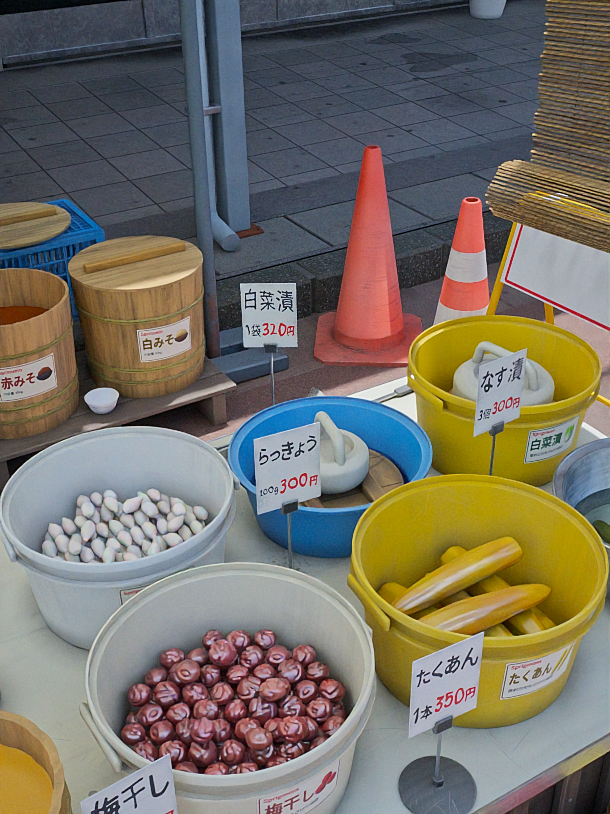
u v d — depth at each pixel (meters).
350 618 1.097
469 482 1.307
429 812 1.062
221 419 3.085
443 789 1.081
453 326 1.685
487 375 1.305
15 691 1.222
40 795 0.941
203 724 1.030
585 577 1.210
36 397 2.767
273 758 1.019
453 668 0.998
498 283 2.587
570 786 1.190
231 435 1.700
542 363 1.690
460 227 2.783
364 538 1.225
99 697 1.024
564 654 1.125
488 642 1.054
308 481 1.218
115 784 0.850
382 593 1.276
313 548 1.409
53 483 1.386
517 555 1.263
